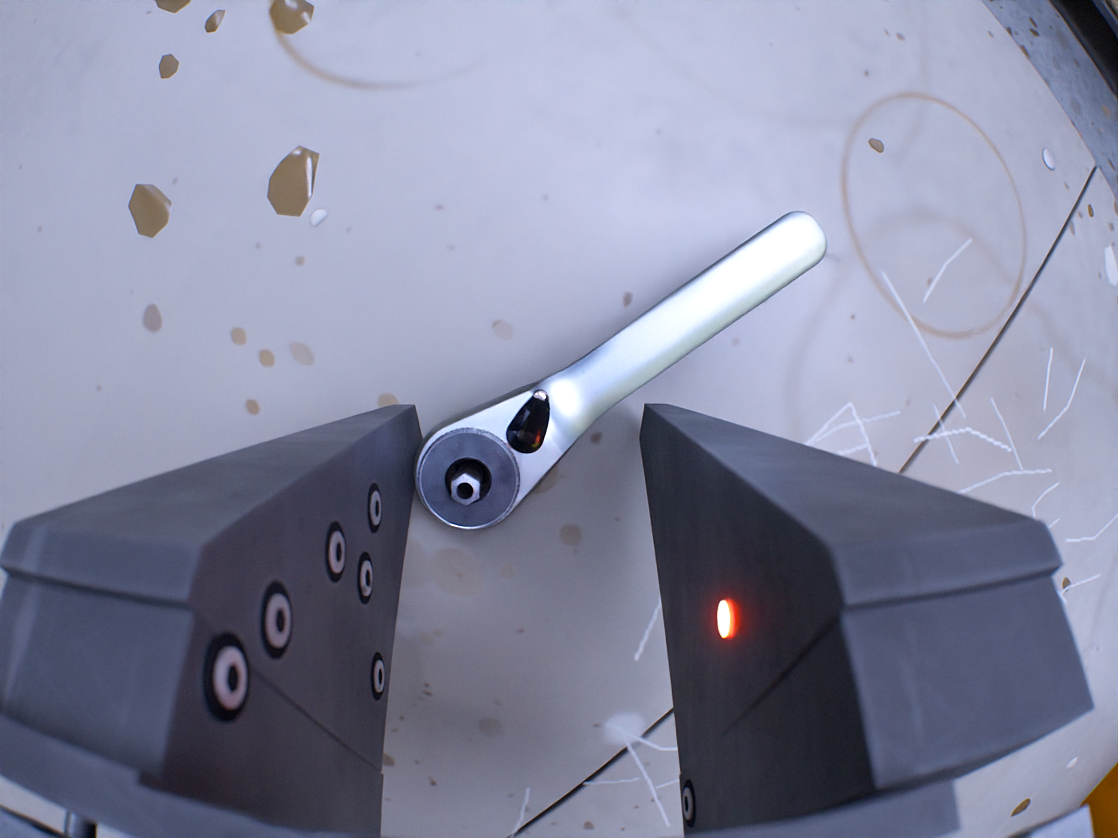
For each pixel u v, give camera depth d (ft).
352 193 0.439
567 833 0.511
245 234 0.435
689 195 0.459
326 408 0.455
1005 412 0.502
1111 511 0.533
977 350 0.493
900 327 0.484
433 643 0.480
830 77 0.457
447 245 0.450
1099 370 0.511
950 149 0.472
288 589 0.193
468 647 0.482
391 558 0.346
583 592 0.485
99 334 0.430
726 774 0.215
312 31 0.420
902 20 0.455
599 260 0.459
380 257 0.446
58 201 0.411
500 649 0.484
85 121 0.405
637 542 0.484
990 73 0.467
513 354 0.462
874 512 0.168
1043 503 0.519
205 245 0.433
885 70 0.459
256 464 0.230
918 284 0.481
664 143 0.453
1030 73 0.470
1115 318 0.508
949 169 0.473
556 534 0.478
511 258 0.454
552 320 0.461
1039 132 0.478
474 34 0.432
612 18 0.439
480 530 0.473
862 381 0.486
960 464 0.503
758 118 0.456
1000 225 0.483
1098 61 3.325
